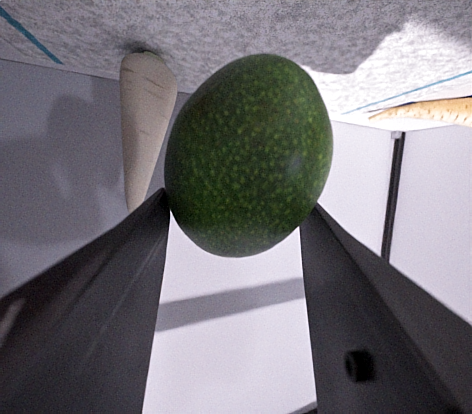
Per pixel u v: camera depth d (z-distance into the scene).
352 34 0.203
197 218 0.063
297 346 0.602
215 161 0.054
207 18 0.191
